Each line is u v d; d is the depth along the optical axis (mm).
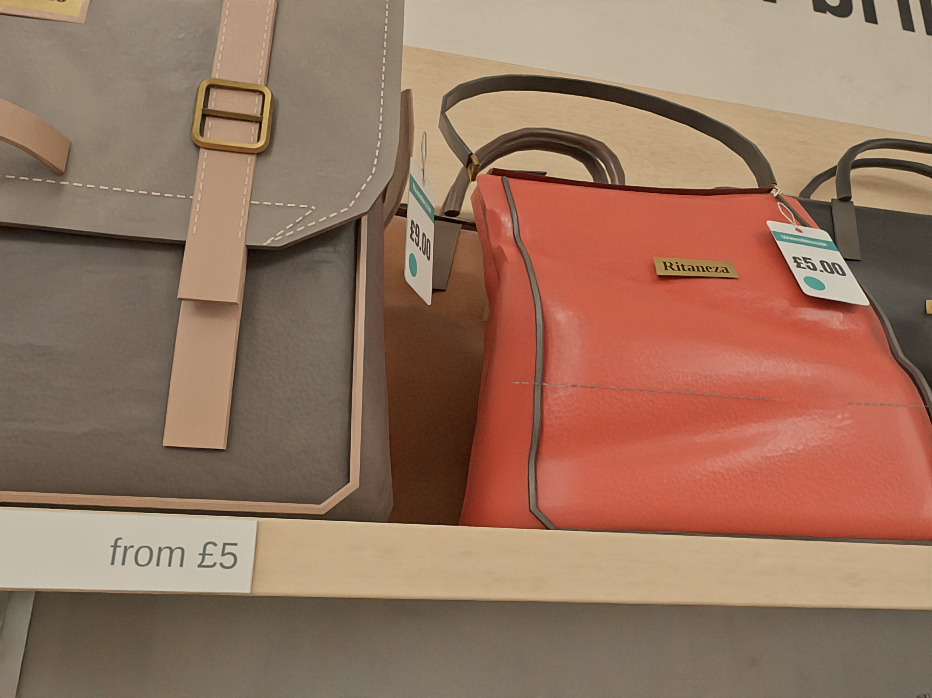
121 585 214
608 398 331
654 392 333
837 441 342
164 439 251
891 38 829
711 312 362
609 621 547
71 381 252
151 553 219
